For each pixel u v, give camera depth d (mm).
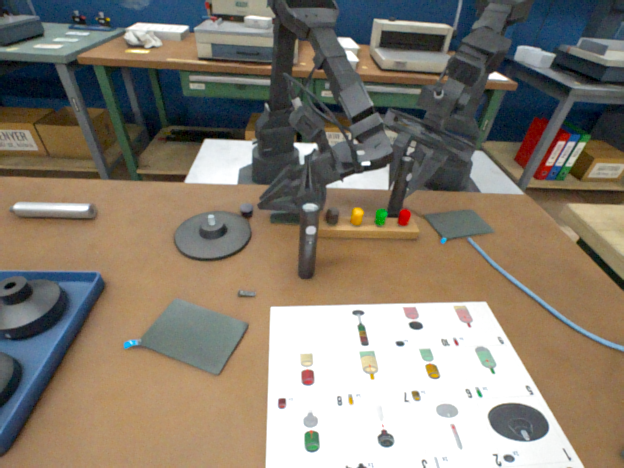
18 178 606
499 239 565
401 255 516
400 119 551
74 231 507
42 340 363
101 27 1951
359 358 375
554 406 349
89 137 1779
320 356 374
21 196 565
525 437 323
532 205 658
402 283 470
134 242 497
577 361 393
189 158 2071
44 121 1892
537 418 338
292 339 388
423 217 600
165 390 334
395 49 1827
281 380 350
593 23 2007
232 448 299
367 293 451
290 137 823
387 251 521
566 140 2002
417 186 529
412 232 540
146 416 315
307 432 313
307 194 459
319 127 455
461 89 479
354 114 469
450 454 307
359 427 320
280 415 323
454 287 471
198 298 425
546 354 397
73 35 1806
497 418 335
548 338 415
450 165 852
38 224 513
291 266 481
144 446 296
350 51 1778
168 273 454
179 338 376
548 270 513
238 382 346
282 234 535
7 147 1912
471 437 320
